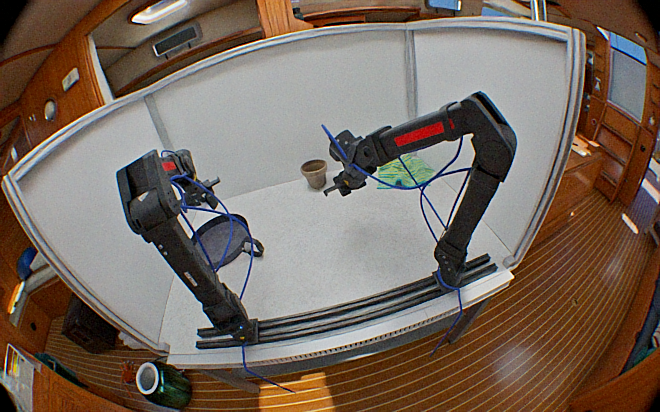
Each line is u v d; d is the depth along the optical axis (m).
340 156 0.533
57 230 0.250
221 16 1.310
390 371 0.958
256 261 0.720
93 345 0.954
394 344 0.866
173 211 0.305
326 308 0.541
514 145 0.259
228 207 0.993
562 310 0.875
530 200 0.459
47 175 0.222
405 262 0.631
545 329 0.846
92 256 0.356
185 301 0.621
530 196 0.456
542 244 1.285
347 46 0.746
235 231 0.852
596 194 1.474
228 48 1.722
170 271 0.700
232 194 1.049
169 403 0.726
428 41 0.651
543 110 0.336
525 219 0.490
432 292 0.525
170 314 0.584
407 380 0.903
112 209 0.465
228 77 0.730
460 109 0.283
